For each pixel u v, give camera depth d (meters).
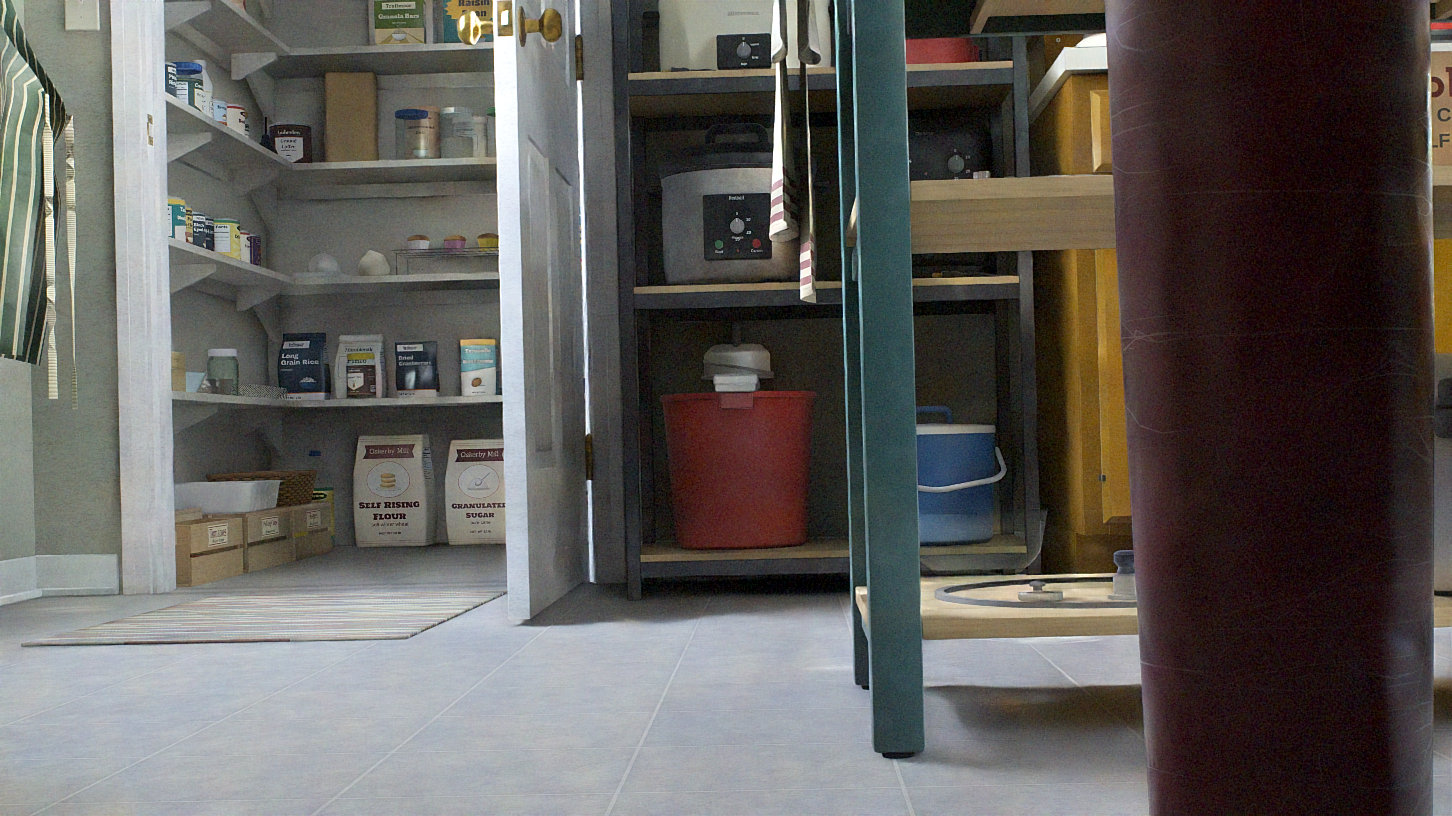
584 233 3.891
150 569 3.860
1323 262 0.350
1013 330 3.823
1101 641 2.543
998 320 3.774
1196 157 0.357
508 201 2.968
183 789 1.601
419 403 5.320
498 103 2.971
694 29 3.543
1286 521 0.351
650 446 3.793
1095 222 1.875
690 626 2.900
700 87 3.407
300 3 5.695
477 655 2.573
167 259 3.991
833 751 1.710
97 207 3.884
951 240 2.013
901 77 1.662
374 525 5.485
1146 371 0.370
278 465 5.680
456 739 1.838
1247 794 0.355
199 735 1.906
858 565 2.111
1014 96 3.390
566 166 3.637
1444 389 1.701
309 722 1.978
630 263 3.407
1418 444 0.359
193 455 4.940
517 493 2.962
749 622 2.938
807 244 1.985
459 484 5.496
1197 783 0.362
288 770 1.683
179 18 4.675
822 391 3.833
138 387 3.864
